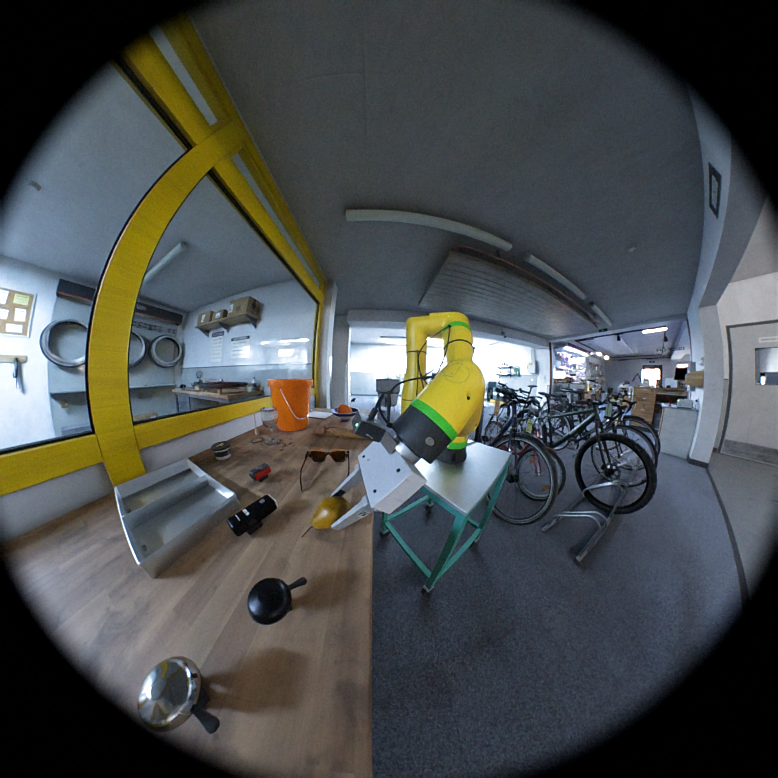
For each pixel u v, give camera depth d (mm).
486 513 506
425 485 393
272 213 607
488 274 1116
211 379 1530
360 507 172
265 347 1670
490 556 405
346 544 159
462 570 373
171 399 1268
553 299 1106
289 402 615
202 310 1513
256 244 862
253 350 1656
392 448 214
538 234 566
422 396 233
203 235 458
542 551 291
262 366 1677
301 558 116
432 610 202
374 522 779
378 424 204
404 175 430
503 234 724
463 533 618
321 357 1731
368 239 1033
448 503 309
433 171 381
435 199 584
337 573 105
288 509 208
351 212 684
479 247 963
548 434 1114
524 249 784
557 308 1243
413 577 380
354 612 55
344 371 3014
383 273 1597
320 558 124
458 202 569
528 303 1403
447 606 208
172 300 939
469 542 440
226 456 298
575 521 330
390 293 2108
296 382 622
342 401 3034
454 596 247
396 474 178
